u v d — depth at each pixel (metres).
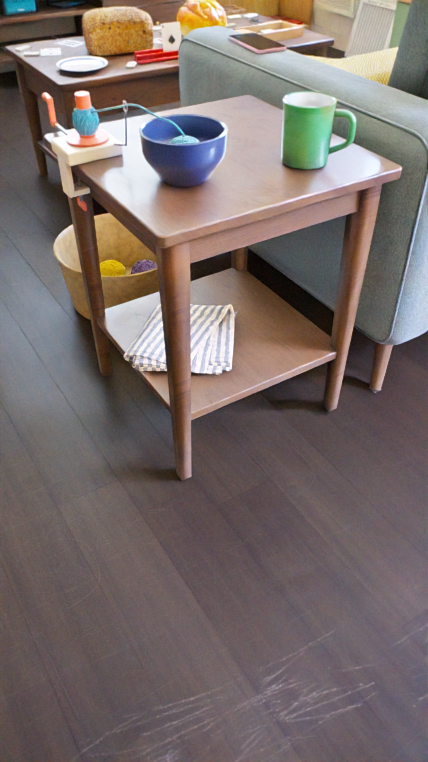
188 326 0.988
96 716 0.899
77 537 1.128
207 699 0.917
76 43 2.091
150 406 1.388
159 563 1.088
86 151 1.011
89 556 1.099
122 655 0.966
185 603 1.031
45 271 1.819
